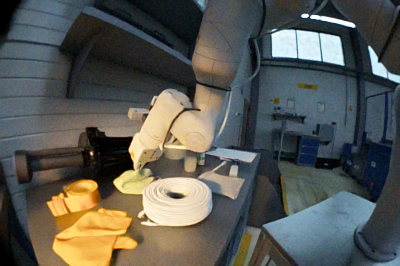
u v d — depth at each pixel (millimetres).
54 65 203
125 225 209
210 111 311
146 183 380
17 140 115
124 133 575
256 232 1148
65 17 149
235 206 347
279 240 184
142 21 489
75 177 322
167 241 203
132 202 298
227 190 420
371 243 104
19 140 123
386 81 2303
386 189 121
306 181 2374
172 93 254
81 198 205
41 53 135
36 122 185
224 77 229
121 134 559
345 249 128
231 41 172
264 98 3987
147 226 230
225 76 221
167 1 421
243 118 3202
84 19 135
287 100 3765
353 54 2768
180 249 190
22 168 94
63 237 98
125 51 357
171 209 236
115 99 499
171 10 497
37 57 126
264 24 206
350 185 2034
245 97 3244
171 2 433
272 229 213
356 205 246
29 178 113
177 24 635
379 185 1095
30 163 125
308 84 3494
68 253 76
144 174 411
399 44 50
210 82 282
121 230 186
